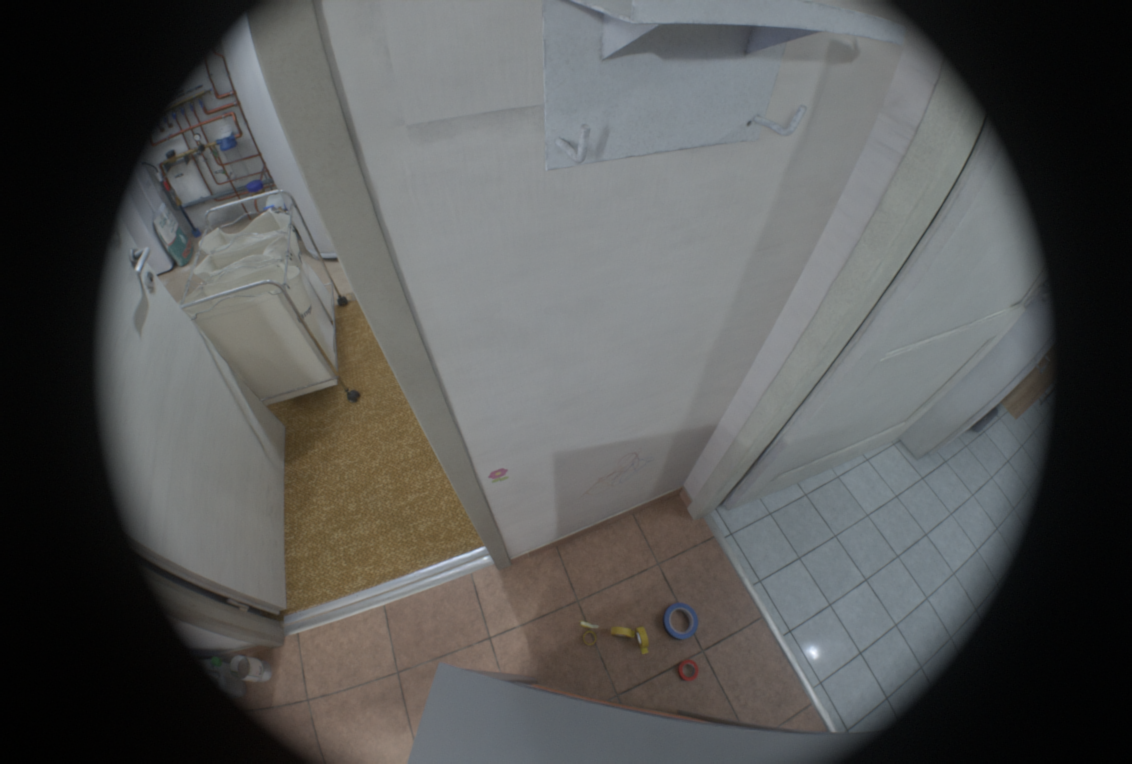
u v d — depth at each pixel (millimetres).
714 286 743
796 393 960
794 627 1394
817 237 758
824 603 1443
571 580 1499
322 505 1633
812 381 945
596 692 1273
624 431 1054
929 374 1281
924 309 858
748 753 413
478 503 1004
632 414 999
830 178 647
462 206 448
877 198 629
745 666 1319
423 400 643
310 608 1384
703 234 631
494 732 429
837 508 1680
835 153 608
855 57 483
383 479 1718
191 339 1279
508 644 1359
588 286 616
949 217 636
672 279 682
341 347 2168
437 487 1705
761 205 633
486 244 495
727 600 1459
